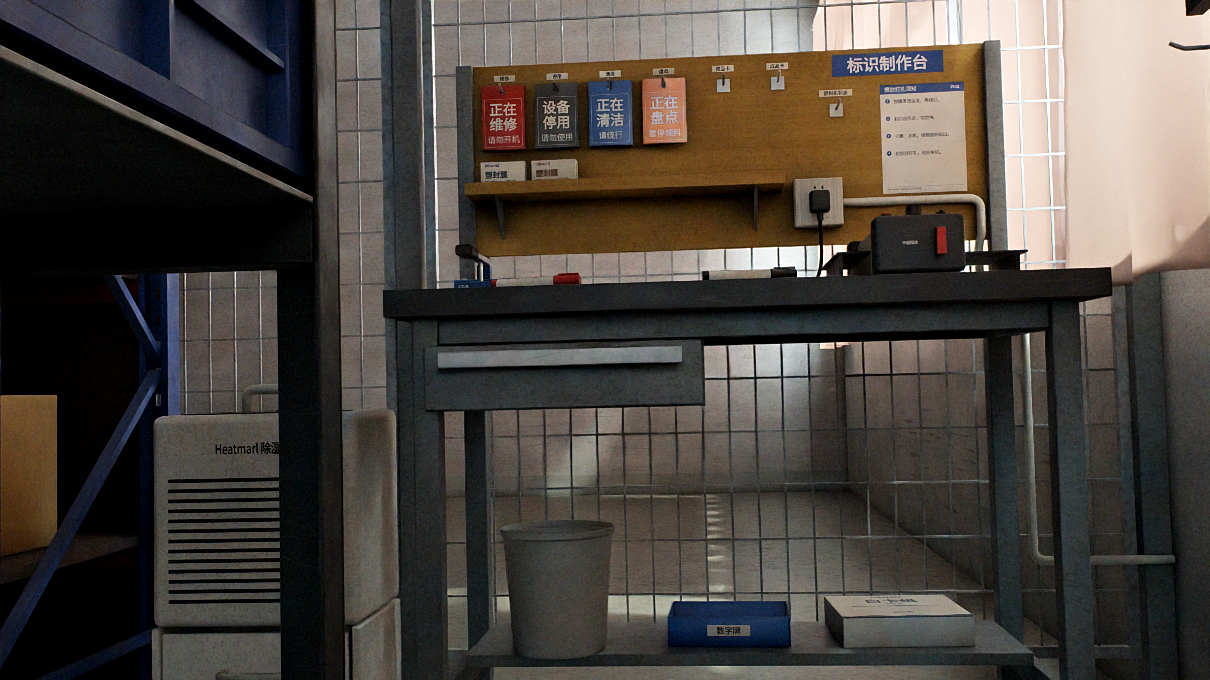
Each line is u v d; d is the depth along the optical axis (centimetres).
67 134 36.9
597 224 214.9
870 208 210.9
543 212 215.8
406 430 219.2
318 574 50.6
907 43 216.9
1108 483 238.8
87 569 218.4
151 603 216.1
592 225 214.9
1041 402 284.0
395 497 205.7
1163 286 207.9
